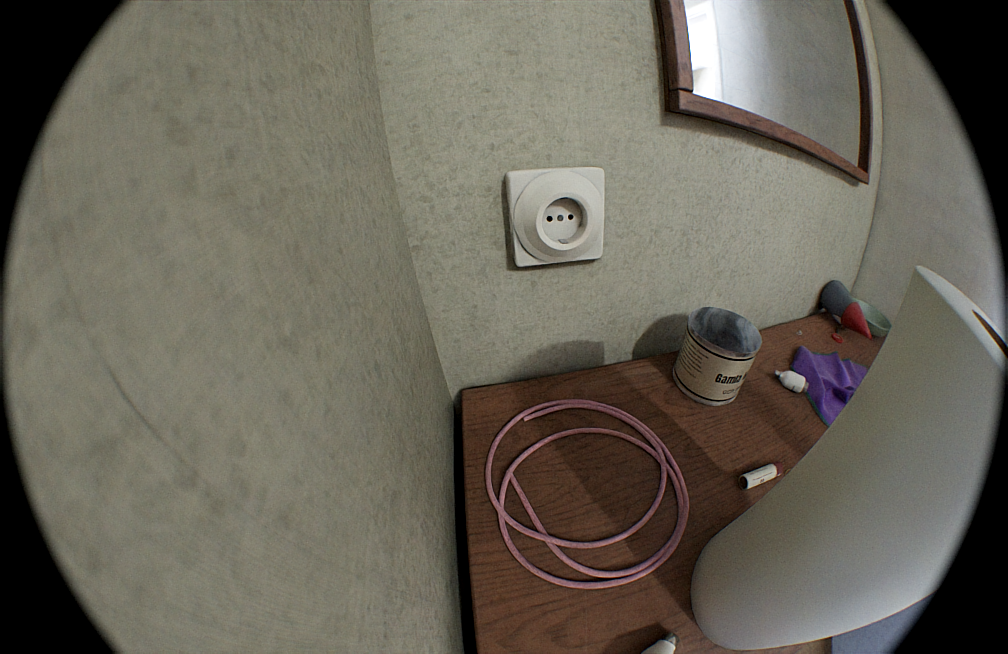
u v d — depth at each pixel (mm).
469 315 296
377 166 170
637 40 157
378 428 129
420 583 120
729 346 289
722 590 93
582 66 174
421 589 118
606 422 269
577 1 136
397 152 201
